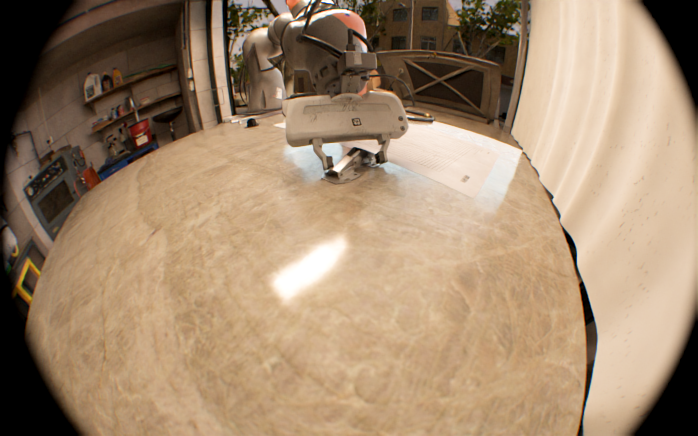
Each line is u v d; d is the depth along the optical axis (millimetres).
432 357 93
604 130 98
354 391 78
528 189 279
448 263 154
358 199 228
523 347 84
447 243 173
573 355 62
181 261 139
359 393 78
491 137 623
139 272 116
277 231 181
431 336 105
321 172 284
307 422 61
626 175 69
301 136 252
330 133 263
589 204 140
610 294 66
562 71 215
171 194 237
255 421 56
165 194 238
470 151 418
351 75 224
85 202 220
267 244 167
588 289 101
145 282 110
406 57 1572
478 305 119
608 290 71
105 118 710
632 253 51
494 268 146
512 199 245
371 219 200
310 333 107
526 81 597
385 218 201
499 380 71
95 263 100
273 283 135
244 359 86
